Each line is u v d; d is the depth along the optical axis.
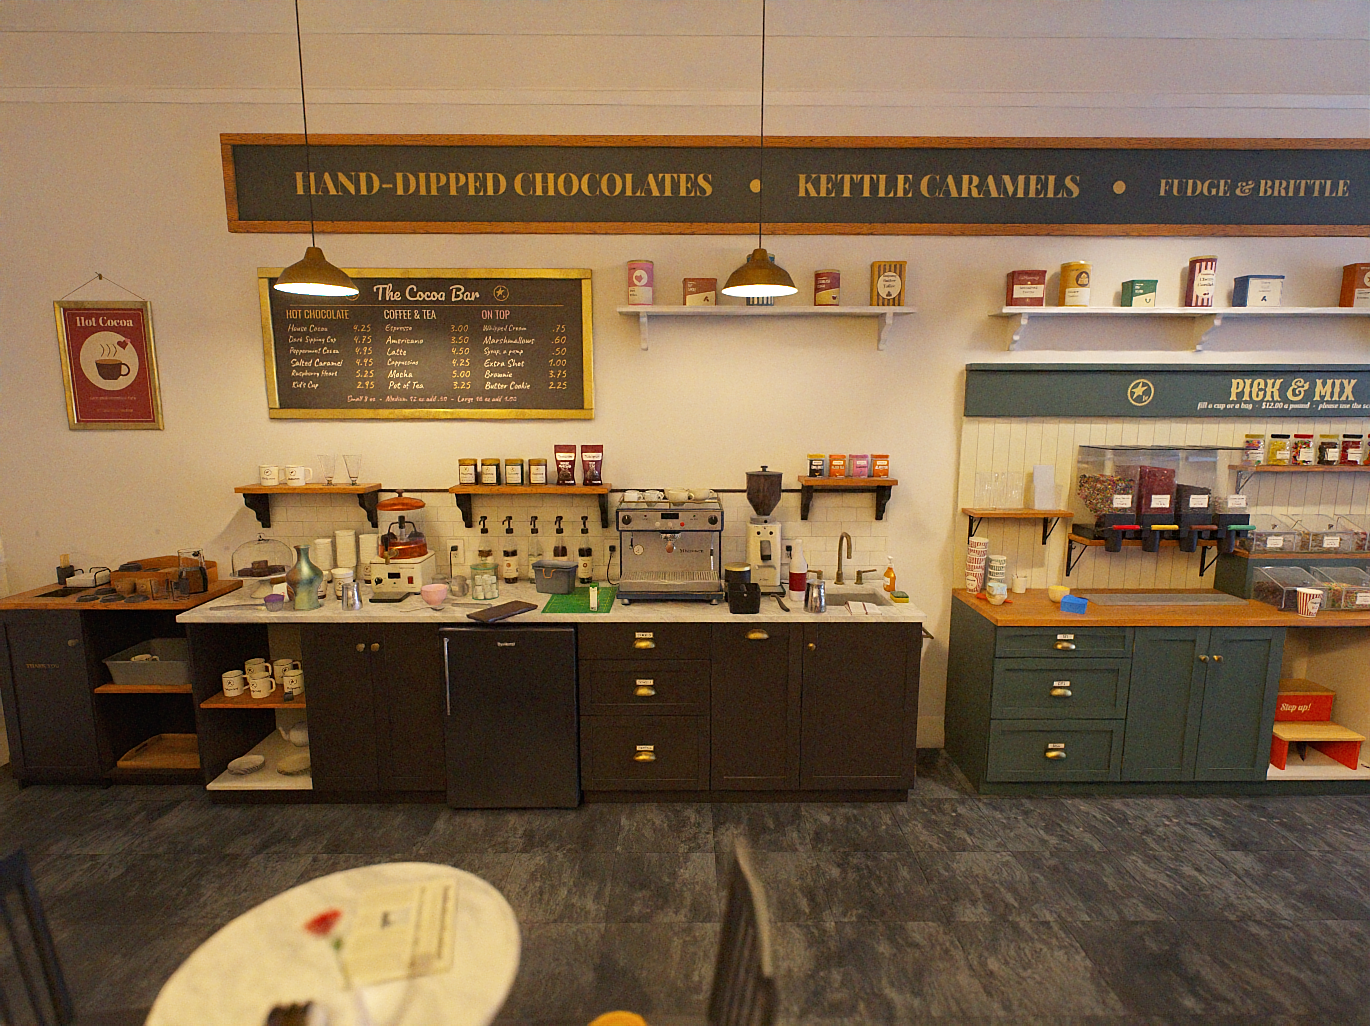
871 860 2.942
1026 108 3.433
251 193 3.447
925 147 3.427
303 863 2.916
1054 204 3.482
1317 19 3.344
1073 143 3.425
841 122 3.436
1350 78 3.424
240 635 3.530
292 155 3.423
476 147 3.423
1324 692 3.547
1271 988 2.303
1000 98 3.402
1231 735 3.334
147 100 3.386
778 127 3.438
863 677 3.210
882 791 3.359
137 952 2.445
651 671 3.198
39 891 2.747
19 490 3.669
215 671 3.340
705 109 3.423
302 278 2.668
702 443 3.660
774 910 2.652
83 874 2.846
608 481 3.685
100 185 3.454
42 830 3.137
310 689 3.190
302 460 3.658
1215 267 3.422
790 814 3.269
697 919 2.605
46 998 2.256
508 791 3.229
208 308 3.543
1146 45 3.396
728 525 3.715
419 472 3.671
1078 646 3.264
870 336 3.587
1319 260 3.548
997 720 3.305
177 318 3.549
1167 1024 2.169
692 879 2.823
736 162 3.442
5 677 3.358
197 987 1.363
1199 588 3.761
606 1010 2.215
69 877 2.828
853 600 3.611
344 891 1.630
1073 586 3.756
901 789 3.358
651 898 2.715
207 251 3.502
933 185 3.465
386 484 3.679
